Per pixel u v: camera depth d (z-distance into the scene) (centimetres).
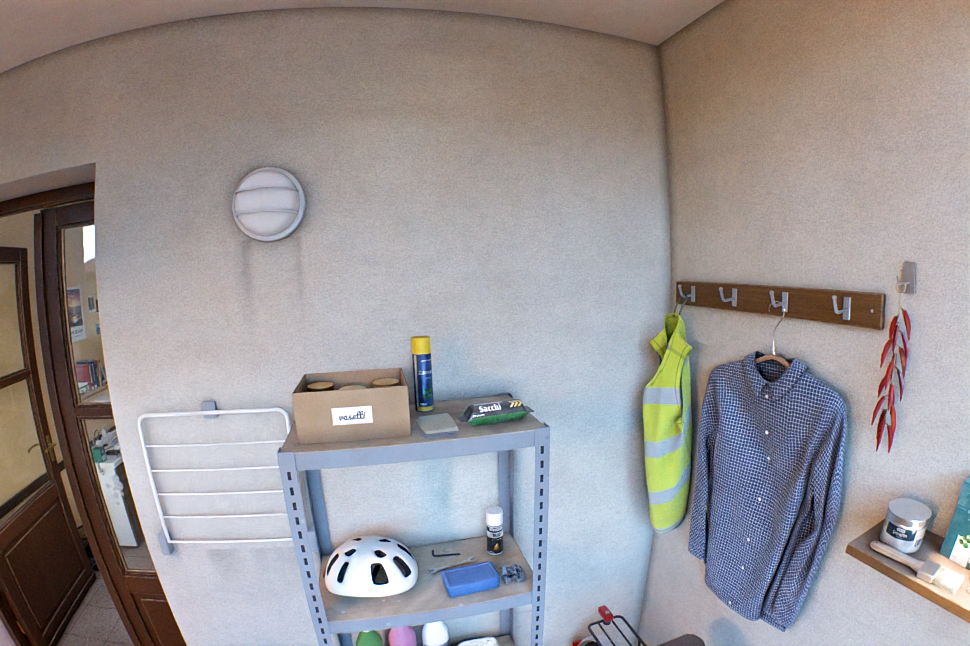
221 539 116.9
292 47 105.2
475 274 126.6
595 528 148.8
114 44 89.9
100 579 211.7
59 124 88.9
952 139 48.4
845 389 80.4
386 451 93.8
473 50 117.8
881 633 60.5
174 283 105.9
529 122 124.8
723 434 111.2
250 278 111.4
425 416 106.8
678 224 136.5
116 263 100.5
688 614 131.8
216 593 118.0
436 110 117.8
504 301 129.7
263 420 116.7
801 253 90.8
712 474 118.2
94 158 94.4
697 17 109.8
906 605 56.4
